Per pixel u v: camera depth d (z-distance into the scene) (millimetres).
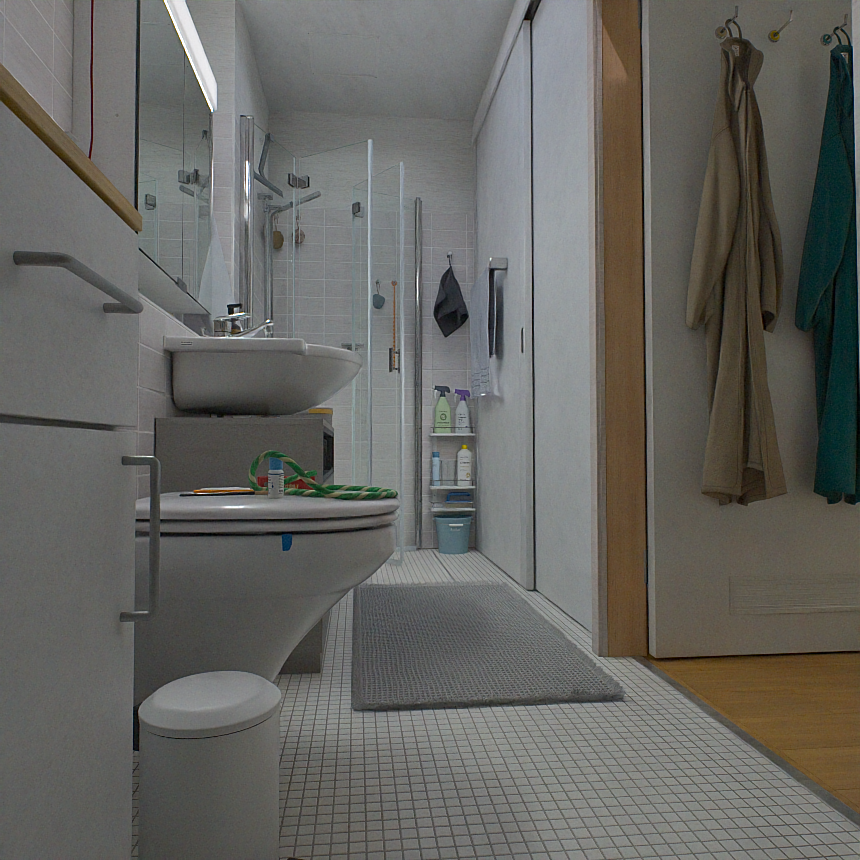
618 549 1732
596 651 1735
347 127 3610
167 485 1554
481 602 2304
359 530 1069
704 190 1671
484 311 2972
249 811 765
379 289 3600
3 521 437
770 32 1768
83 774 566
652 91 1734
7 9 1258
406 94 3417
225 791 748
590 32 1788
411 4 2725
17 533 455
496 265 2825
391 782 1076
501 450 2945
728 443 1618
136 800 1022
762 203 1681
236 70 2617
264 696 808
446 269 3643
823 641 1739
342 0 2701
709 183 1660
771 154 1764
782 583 1732
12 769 449
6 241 440
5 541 440
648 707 1387
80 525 559
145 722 759
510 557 2769
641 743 1219
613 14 1775
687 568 1705
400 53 3063
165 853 739
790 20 1701
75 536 549
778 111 1770
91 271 492
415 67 3175
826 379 1731
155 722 752
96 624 594
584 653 1702
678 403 1716
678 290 1725
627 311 1754
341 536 1032
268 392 1790
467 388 3637
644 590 1737
